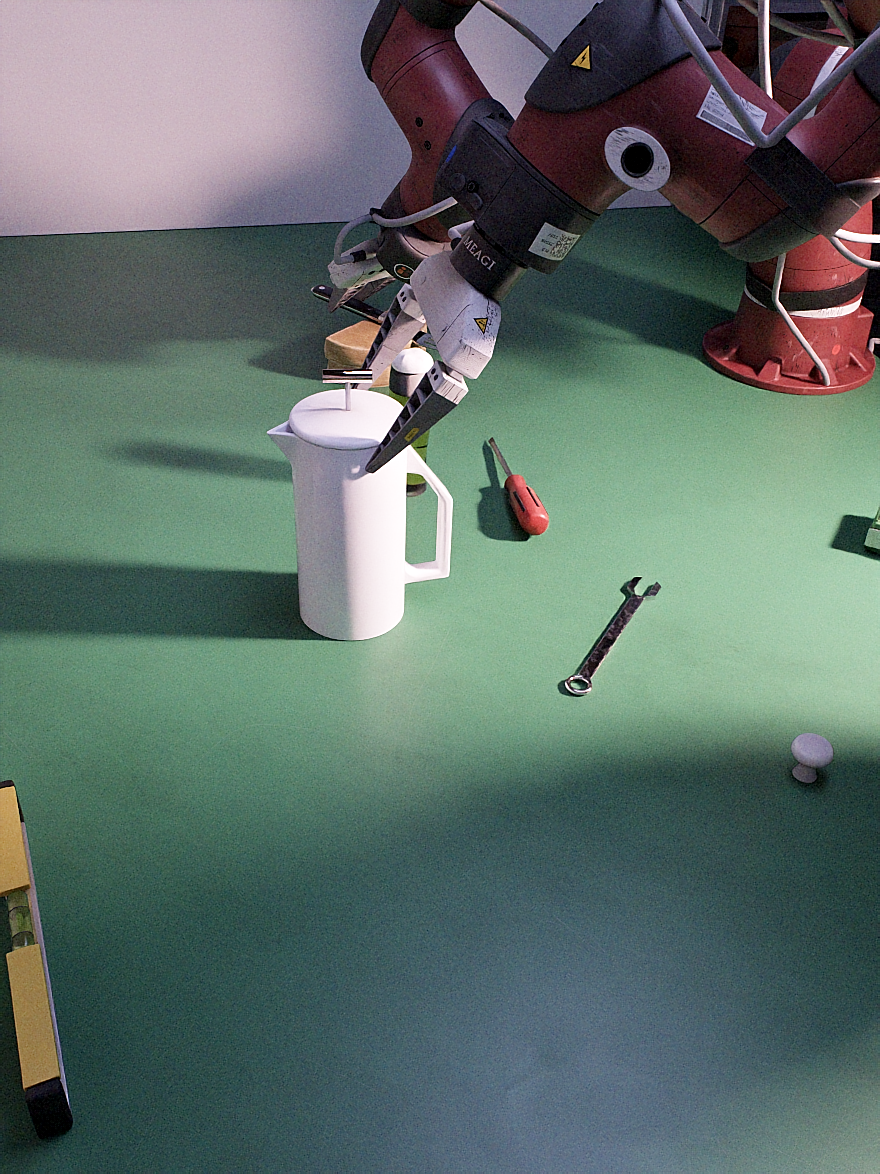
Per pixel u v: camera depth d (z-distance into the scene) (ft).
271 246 5.380
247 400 4.104
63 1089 1.876
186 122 5.239
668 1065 2.062
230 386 4.189
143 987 2.153
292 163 5.463
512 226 2.399
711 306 4.969
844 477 3.802
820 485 3.754
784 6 7.744
